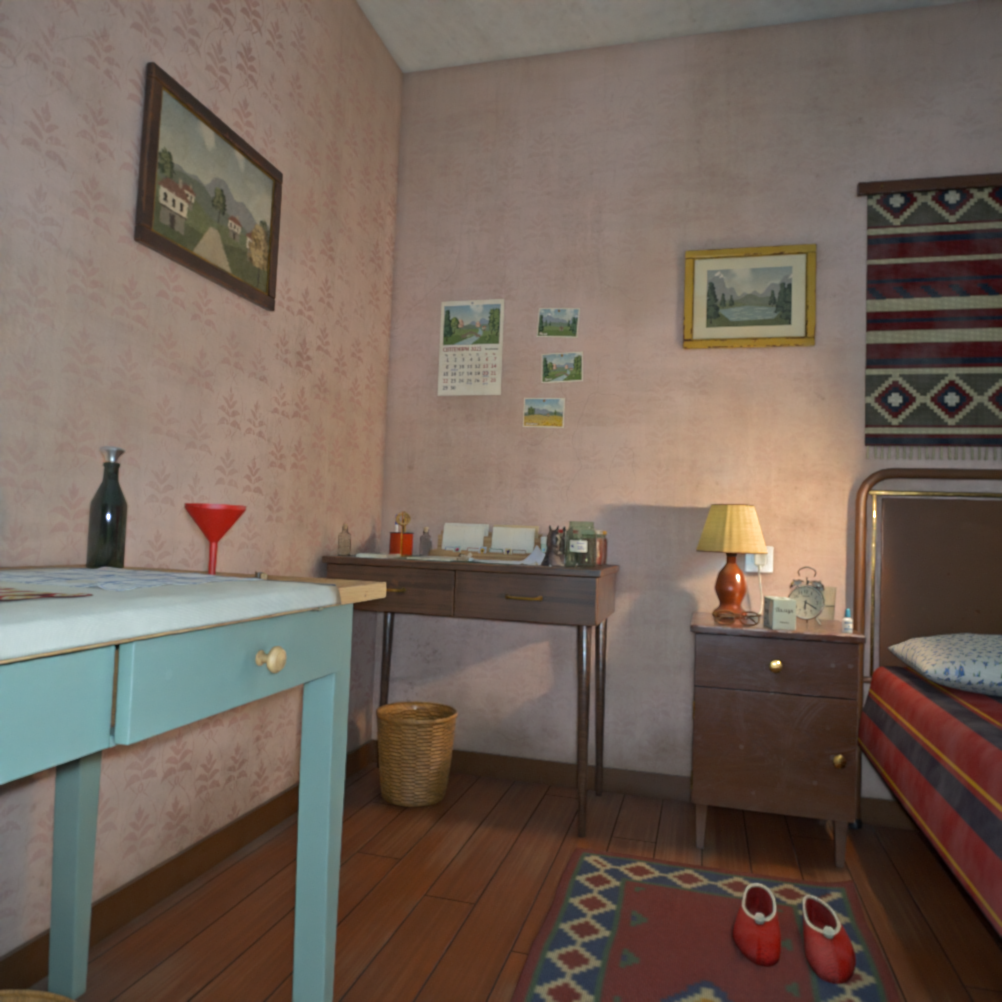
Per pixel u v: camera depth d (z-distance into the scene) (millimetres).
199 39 1720
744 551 2208
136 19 1529
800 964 1491
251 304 1949
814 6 2402
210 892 1702
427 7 2484
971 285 2290
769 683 2004
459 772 2625
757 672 2013
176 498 1691
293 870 1830
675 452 2505
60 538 1386
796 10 2425
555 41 2634
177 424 1688
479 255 2728
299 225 2166
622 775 2478
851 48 2429
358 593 1164
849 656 1956
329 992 1183
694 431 2493
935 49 2362
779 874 1910
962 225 2305
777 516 2409
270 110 2006
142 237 1539
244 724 1965
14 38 1261
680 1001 1357
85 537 1442
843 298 2394
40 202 1323
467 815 2237
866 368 2356
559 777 2532
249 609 868
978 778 1335
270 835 2032
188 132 1676
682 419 2505
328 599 1050
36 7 1300
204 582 996
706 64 2551
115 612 679
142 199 1540
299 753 2240
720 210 2511
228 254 1831
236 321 1889
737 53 2525
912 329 2327
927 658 1836
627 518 2534
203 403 1774
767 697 2003
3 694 626
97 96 1438
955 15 2352
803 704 1979
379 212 2685
